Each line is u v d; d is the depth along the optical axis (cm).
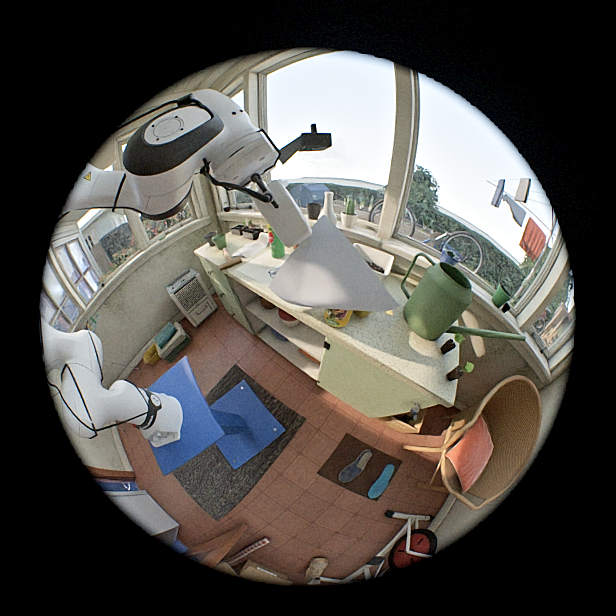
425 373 31.5
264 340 112.8
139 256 70.7
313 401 94.5
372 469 61.1
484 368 47.3
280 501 48.6
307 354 101.9
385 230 52.3
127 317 79.4
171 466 19.9
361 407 72.5
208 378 101.1
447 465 30.4
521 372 24.1
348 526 32.7
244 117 6.7
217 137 6.9
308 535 28.9
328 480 59.4
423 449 50.4
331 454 70.9
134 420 15.6
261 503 46.1
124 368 82.5
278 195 11.5
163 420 24.6
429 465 53.1
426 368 32.3
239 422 74.8
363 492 50.6
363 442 74.3
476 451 23.8
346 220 58.0
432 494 34.5
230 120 6.1
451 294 25.6
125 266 63.3
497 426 27.0
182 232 97.8
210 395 92.2
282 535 28.0
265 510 42.5
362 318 43.4
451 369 31.0
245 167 9.2
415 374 31.7
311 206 62.2
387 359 34.9
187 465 53.5
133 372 91.0
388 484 51.5
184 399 36.0
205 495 41.0
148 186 5.8
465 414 39.4
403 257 51.1
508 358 32.1
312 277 29.5
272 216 12.8
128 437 46.4
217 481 51.6
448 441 35.8
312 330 80.5
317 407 91.8
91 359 8.7
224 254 67.4
